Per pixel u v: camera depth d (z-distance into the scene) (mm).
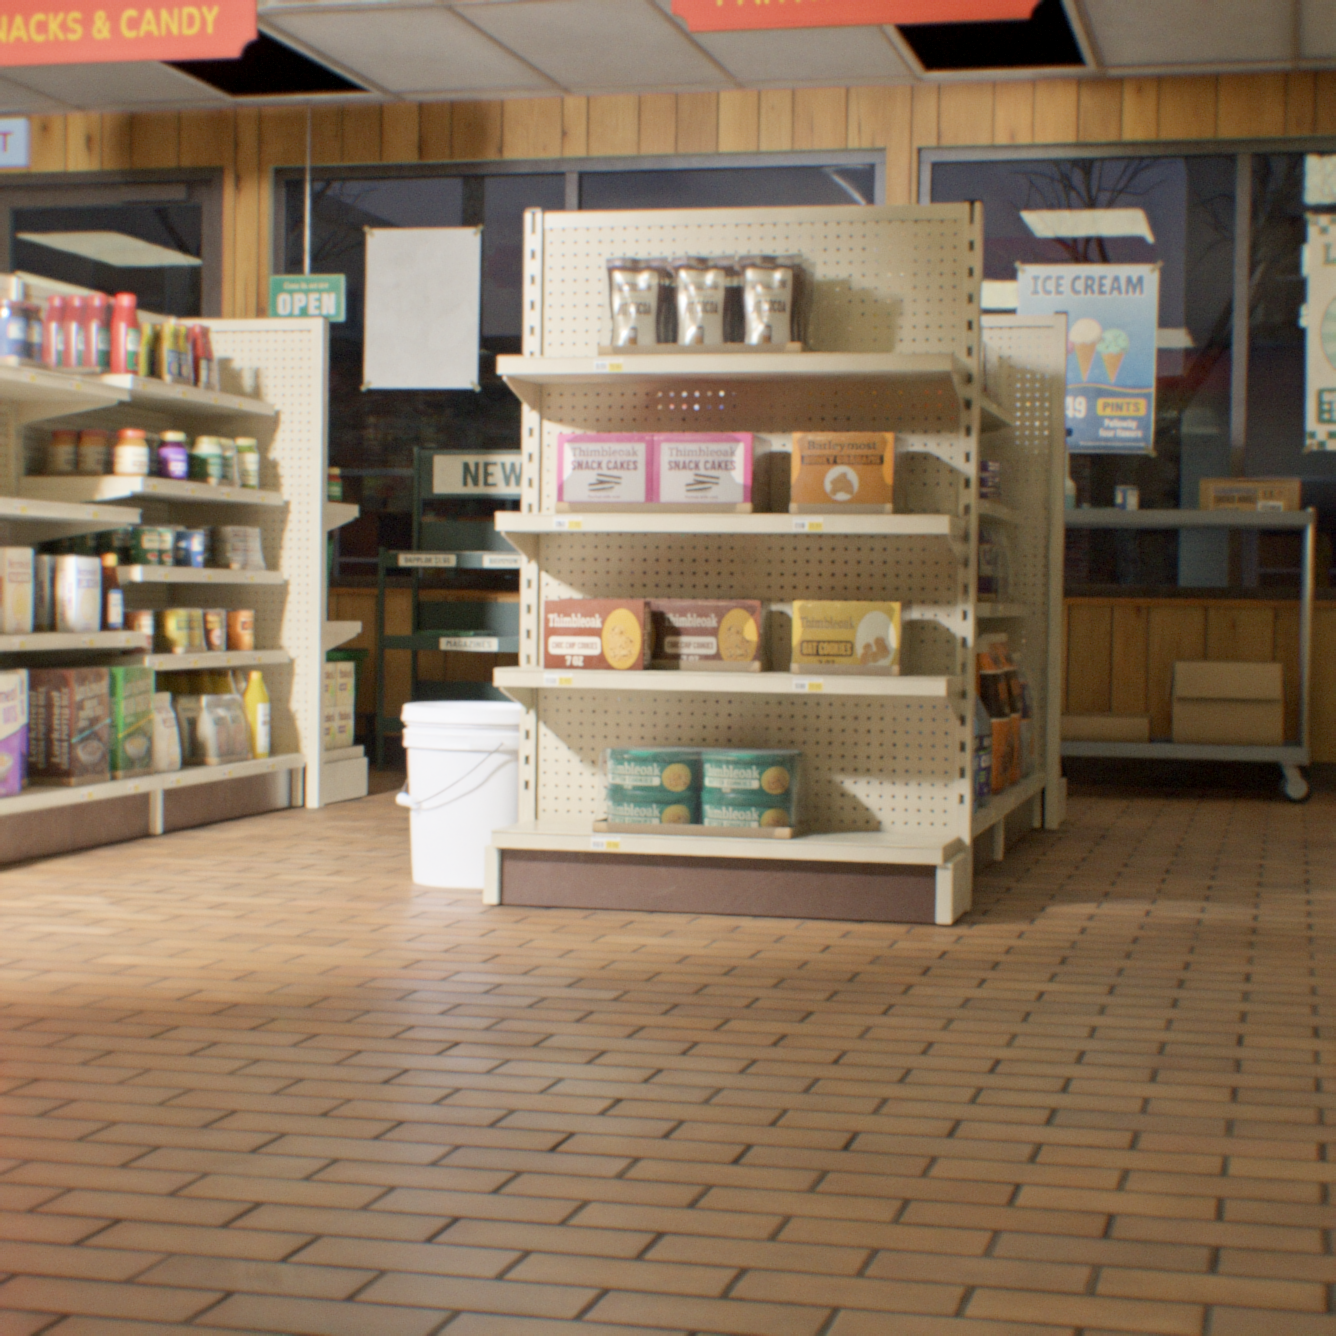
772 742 5010
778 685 4756
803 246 4969
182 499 6804
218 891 5089
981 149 8511
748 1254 2325
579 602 4860
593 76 8480
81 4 6691
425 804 5222
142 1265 2258
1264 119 8245
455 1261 2287
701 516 4783
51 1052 3292
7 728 5482
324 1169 2645
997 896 5191
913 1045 3433
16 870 5419
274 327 7128
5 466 6264
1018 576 6809
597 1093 3070
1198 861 5958
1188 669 7798
